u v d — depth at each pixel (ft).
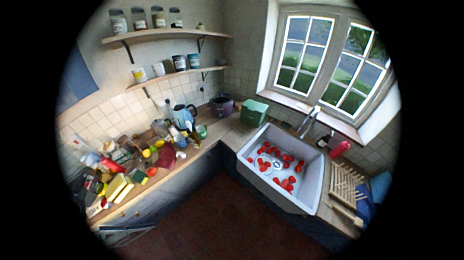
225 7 1.782
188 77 2.549
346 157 1.384
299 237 1.677
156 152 1.747
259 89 2.902
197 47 2.229
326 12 0.783
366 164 0.928
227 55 2.878
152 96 2.034
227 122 2.615
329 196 0.924
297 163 2.230
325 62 1.490
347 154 1.350
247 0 1.336
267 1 1.123
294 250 1.349
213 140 2.080
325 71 1.572
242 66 2.712
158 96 2.161
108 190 0.723
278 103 2.395
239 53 2.513
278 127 2.478
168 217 2.392
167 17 1.248
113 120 1.444
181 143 1.727
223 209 2.866
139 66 1.467
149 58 1.541
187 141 2.043
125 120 1.699
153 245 1.399
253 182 1.848
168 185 1.708
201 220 2.497
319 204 0.887
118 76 1.208
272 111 2.732
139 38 0.971
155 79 1.490
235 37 2.265
